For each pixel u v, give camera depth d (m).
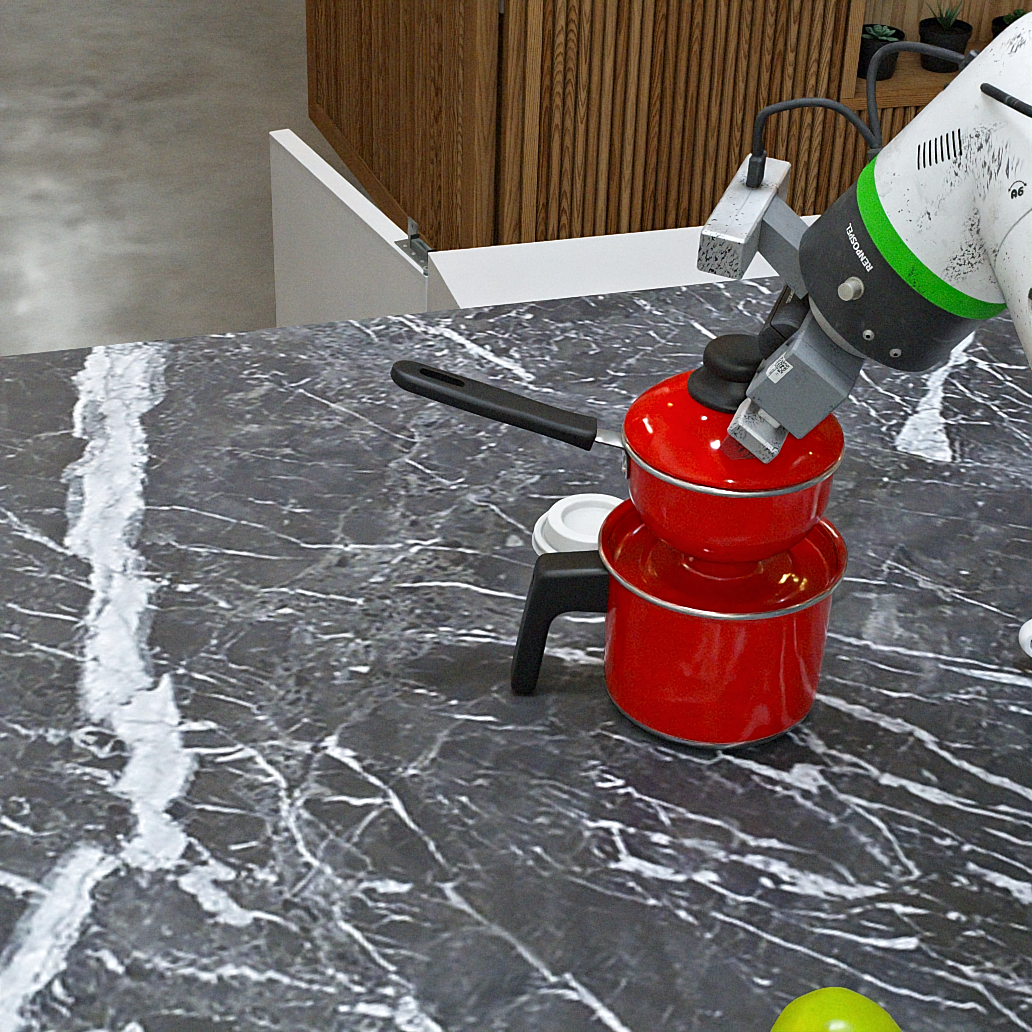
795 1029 1.000
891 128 3.270
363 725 1.282
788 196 3.277
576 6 3.021
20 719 1.277
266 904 1.146
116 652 1.338
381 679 1.322
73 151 4.139
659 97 3.132
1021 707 1.318
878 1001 1.098
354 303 2.547
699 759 1.264
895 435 1.605
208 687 1.310
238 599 1.392
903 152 1.051
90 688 1.305
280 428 1.585
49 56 4.581
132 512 1.479
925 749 1.279
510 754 1.263
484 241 3.238
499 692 1.315
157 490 1.505
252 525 1.470
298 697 1.304
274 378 1.652
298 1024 1.072
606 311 1.768
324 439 1.573
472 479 1.531
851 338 1.091
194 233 3.833
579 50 3.062
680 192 3.228
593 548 1.429
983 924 1.150
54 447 1.552
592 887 1.166
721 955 1.124
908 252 1.050
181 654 1.338
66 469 1.526
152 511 1.481
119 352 1.680
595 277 2.250
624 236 2.341
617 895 1.161
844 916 1.152
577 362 1.689
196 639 1.353
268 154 4.156
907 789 1.246
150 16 4.820
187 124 4.275
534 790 1.235
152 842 1.186
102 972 1.099
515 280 2.238
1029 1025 1.087
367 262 2.479
